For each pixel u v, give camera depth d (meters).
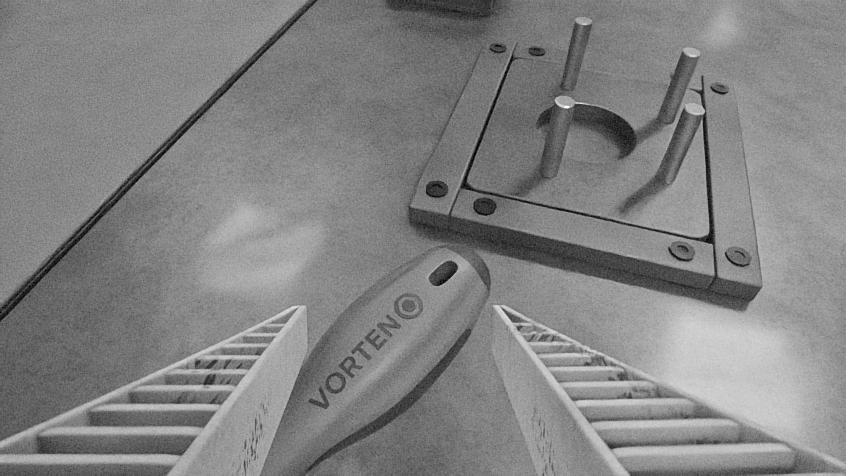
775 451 0.085
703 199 0.306
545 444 0.114
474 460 0.217
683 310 0.270
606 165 0.323
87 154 0.333
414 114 0.371
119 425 0.098
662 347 0.255
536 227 0.287
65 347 0.244
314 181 0.323
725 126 0.354
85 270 0.274
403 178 0.328
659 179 0.314
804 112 0.390
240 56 0.414
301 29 0.444
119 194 0.318
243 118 0.362
